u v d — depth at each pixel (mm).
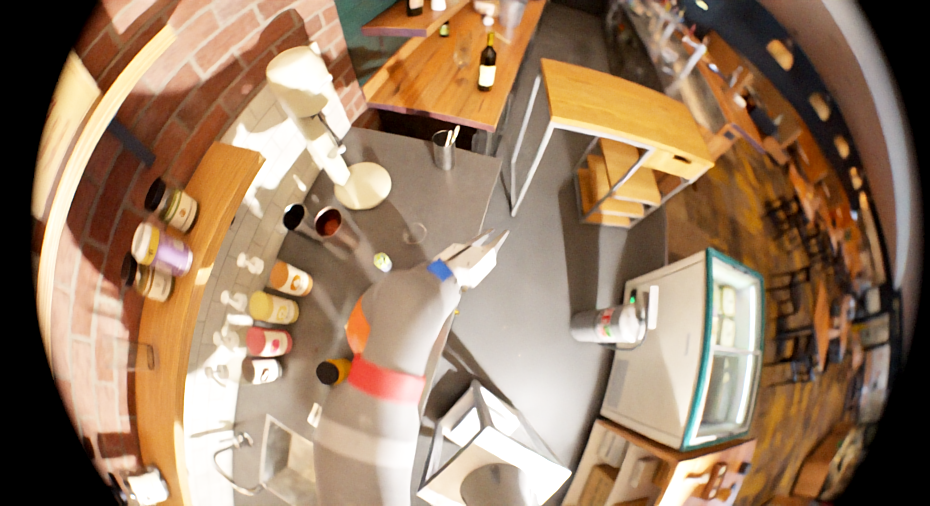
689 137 1030
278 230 727
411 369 268
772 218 2217
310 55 359
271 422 535
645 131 982
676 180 1861
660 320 1142
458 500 541
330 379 524
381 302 297
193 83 251
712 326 773
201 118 318
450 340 1524
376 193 827
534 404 1398
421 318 303
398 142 942
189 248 270
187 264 256
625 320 1032
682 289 1042
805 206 1497
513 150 2088
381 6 755
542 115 2287
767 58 2156
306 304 697
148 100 149
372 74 959
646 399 977
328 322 685
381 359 256
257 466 431
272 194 655
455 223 834
